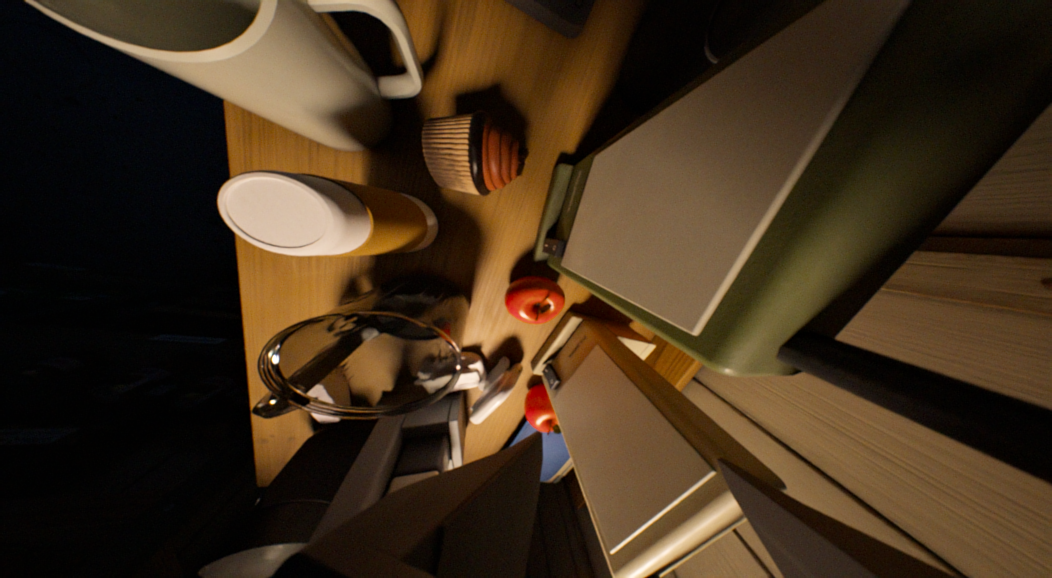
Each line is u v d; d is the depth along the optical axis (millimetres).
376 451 182
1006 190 117
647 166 79
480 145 113
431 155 120
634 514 107
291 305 189
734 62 54
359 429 237
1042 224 107
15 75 635
